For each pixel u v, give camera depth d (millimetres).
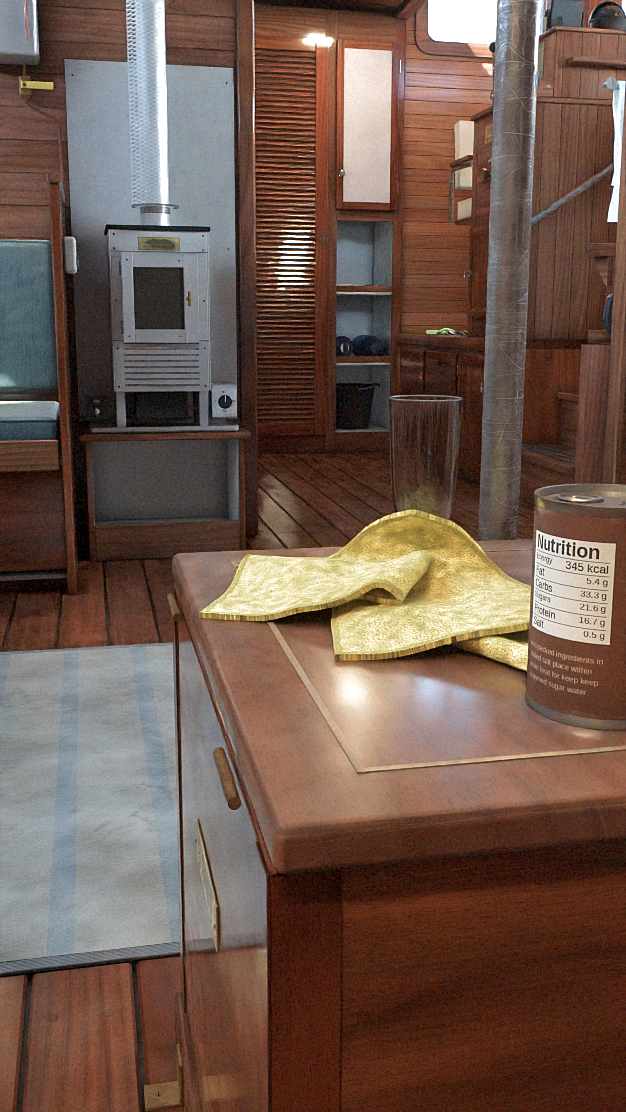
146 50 2899
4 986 1118
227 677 621
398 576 719
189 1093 894
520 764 501
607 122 4079
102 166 3093
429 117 5349
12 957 1162
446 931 475
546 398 4226
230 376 3290
